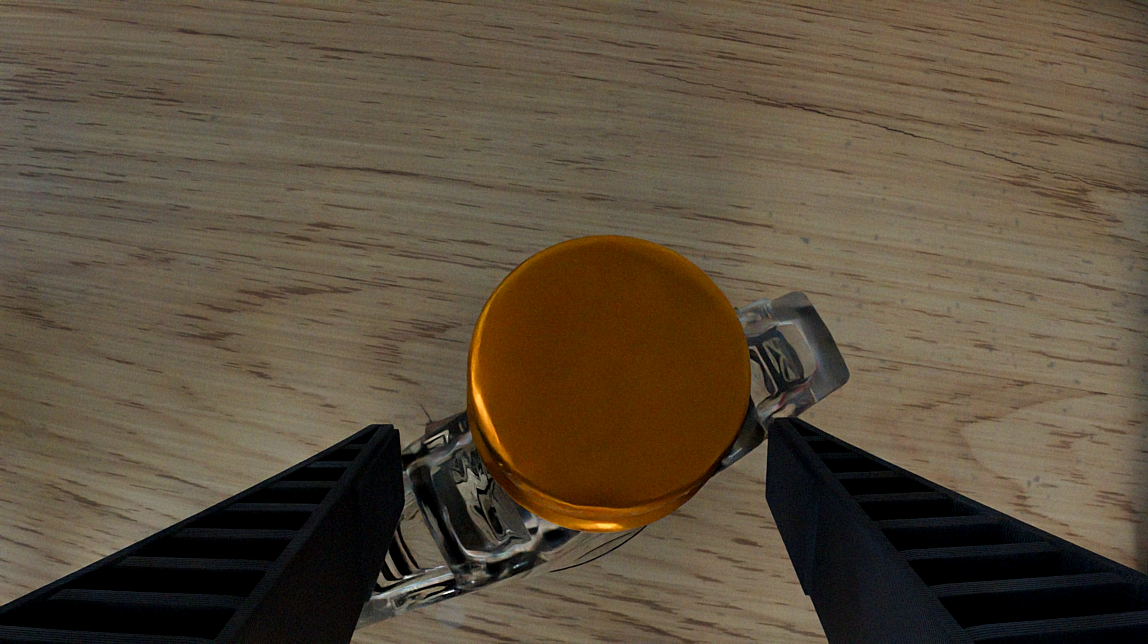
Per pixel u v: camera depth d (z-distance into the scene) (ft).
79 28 0.902
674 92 0.900
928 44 0.926
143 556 0.321
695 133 0.888
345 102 0.886
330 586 0.357
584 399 0.282
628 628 0.763
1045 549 0.305
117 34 0.900
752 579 0.777
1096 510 0.801
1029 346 0.841
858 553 0.335
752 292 0.847
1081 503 0.802
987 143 0.898
